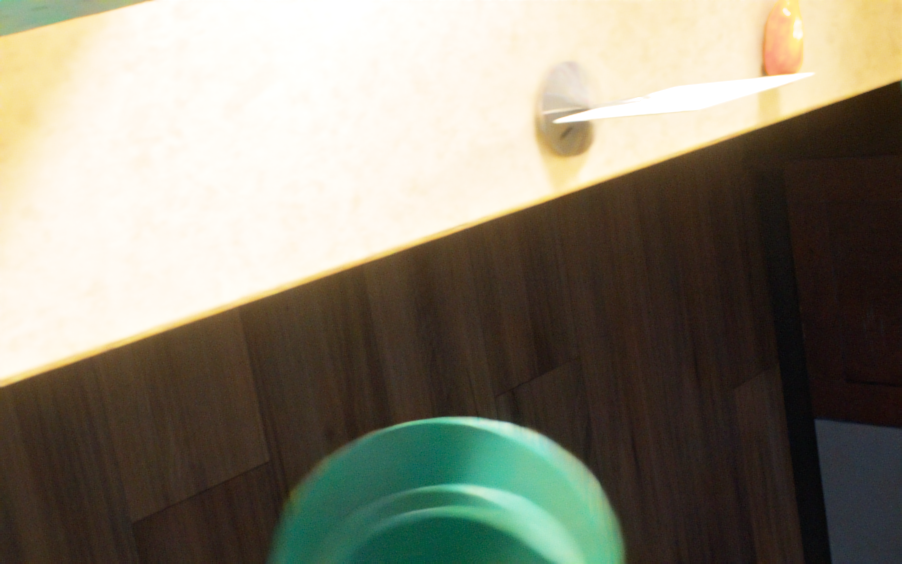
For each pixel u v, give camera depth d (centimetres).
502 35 49.2
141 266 38.3
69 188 36.6
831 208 209.4
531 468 11.9
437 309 169.7
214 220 40.1
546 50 51.1
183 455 142.3
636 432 201.3
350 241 44.1
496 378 178.1
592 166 53.3
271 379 150.6
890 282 205.6
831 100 67.3
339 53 43.5
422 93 46.3
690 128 58.2
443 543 10.7
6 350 35.4
